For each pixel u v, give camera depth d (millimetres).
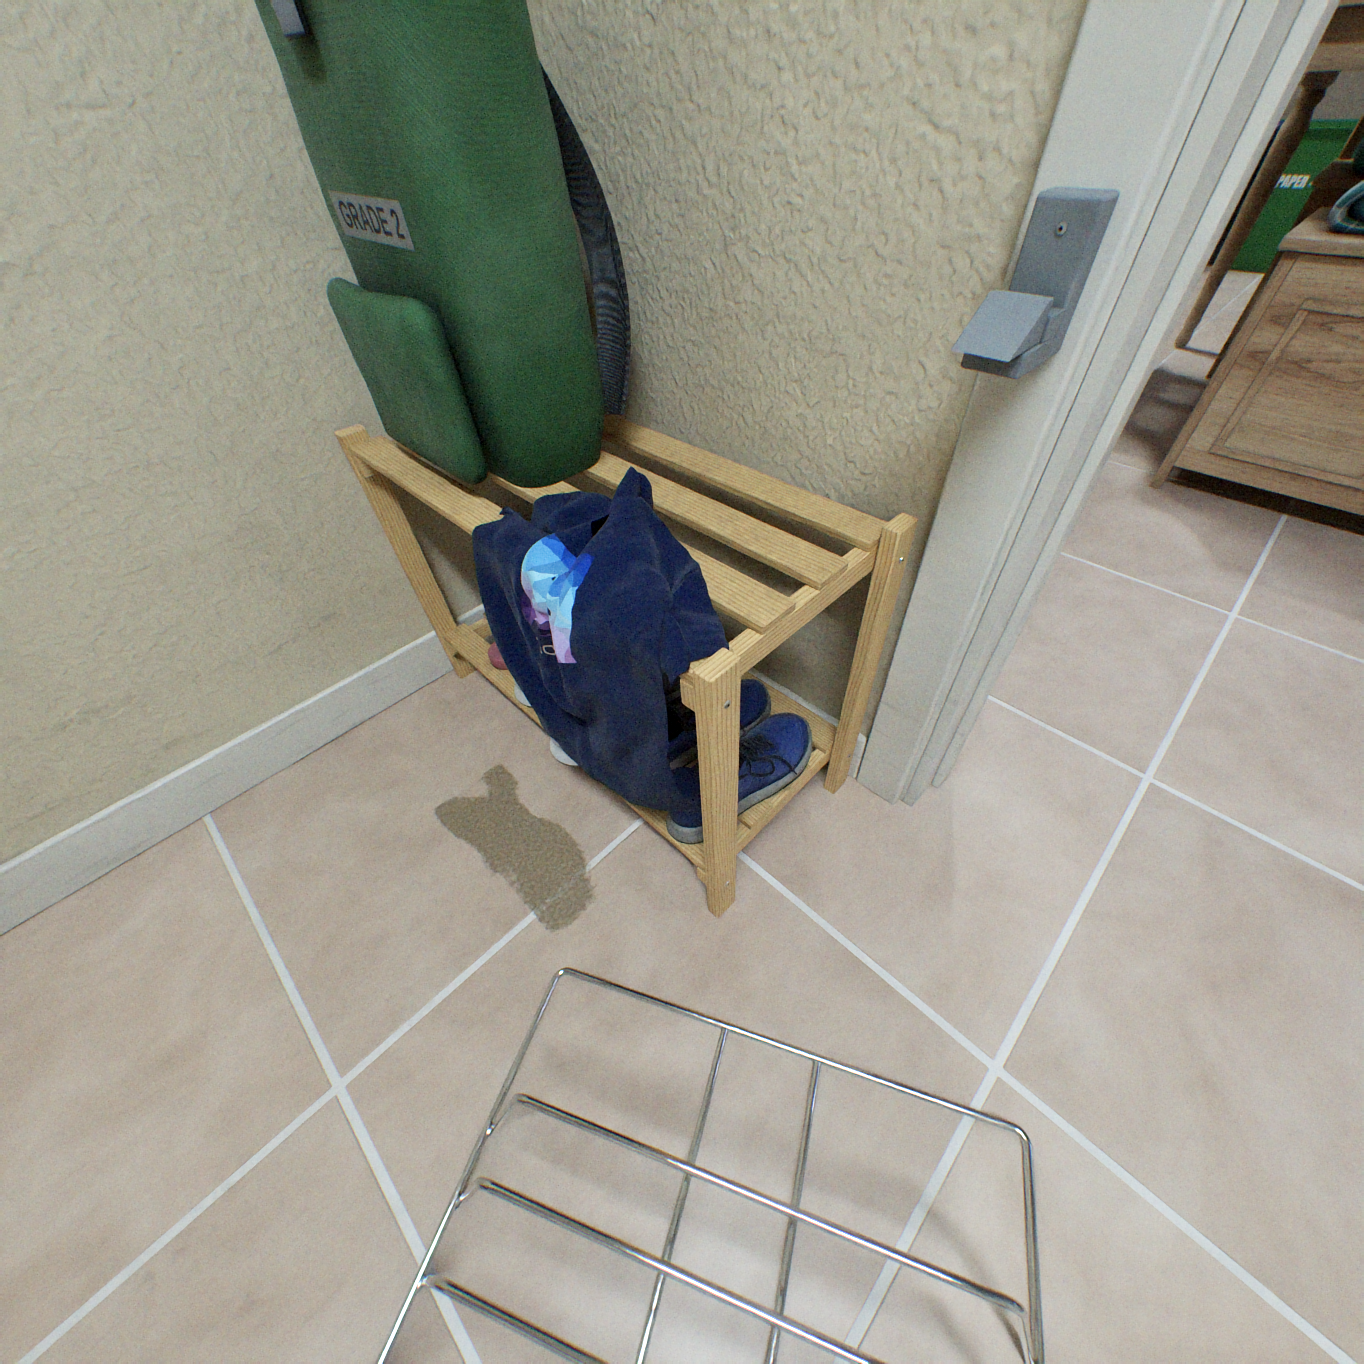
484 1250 492
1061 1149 523
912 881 700
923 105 360
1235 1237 480
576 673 483
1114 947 640
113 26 452
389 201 436
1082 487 462
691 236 524
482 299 454
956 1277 371
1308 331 1026
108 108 469
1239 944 637
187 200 523
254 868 745
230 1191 525
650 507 495
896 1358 442
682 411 656
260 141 537
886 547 500
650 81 472
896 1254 379
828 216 434
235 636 728
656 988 629
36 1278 491
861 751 756
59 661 617
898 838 740
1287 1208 491
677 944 660
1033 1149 524
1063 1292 462
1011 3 311
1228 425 1163
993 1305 459
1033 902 677
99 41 451
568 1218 398
